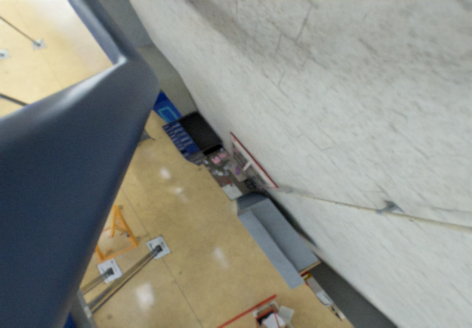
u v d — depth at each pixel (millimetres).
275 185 1366
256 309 2875
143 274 2991
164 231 3204
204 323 2803
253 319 2833
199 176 3531
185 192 3428
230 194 2611
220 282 2980
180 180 3497
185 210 3325
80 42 4538
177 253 3100
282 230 1679
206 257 3090
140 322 2789
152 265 3034
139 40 1904
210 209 3340
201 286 2956
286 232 1674
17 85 4095
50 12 4845
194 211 3323
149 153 3656
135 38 1866
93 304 1639
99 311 2821
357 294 1434
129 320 2794
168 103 3206
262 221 1700
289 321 2835
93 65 4321
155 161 3606
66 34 4612
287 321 2834
